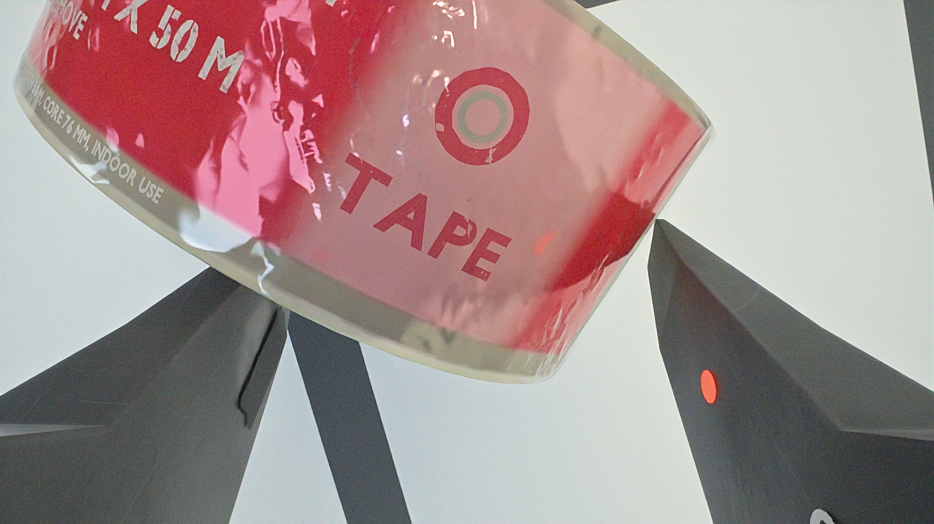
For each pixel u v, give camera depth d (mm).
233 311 101
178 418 89
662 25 278
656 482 304
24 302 283
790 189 289
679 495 306
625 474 303
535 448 300
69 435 68
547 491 303
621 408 299
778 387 84
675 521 307
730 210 289
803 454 80
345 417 295
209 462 98
